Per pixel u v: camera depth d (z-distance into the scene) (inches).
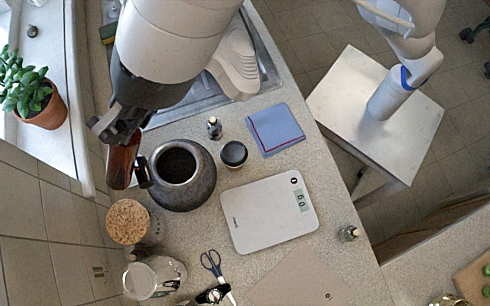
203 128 33.15
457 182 67.51
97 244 23.01
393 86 29.82
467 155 70.11
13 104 19.98
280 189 30.11
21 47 29.44
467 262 27.70
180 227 29.42
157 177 25.04
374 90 37.74
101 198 27.64
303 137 32.56
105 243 24.68
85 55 35.62
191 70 8.10
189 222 29.60
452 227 29.16
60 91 27.17
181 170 31.10
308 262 28.15
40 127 24.58
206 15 6.12
